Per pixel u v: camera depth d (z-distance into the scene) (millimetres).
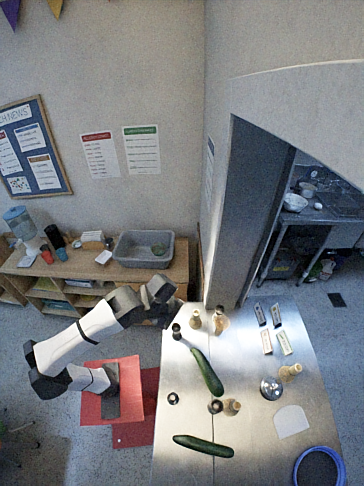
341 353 1297
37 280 1661
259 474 375
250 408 530
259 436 460
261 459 408
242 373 623
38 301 1715
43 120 951
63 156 1118
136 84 847
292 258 1732
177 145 1045
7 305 1880
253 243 559
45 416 1104
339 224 1295
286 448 417
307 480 328
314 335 1464
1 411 1050
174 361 678
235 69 313
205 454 441
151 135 1016
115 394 588
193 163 1108
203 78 811
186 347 717
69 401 1205
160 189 1240
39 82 828
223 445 444
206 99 774
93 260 1336
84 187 1262
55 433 1021
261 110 194
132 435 1037
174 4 602
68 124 986
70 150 1091
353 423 885
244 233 536
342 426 894
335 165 95
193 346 718
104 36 698
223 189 454
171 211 1349
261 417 503
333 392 1089
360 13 55
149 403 968
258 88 194
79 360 1458
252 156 392
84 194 1299
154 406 1138
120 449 974
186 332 765
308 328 1523
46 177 1206
